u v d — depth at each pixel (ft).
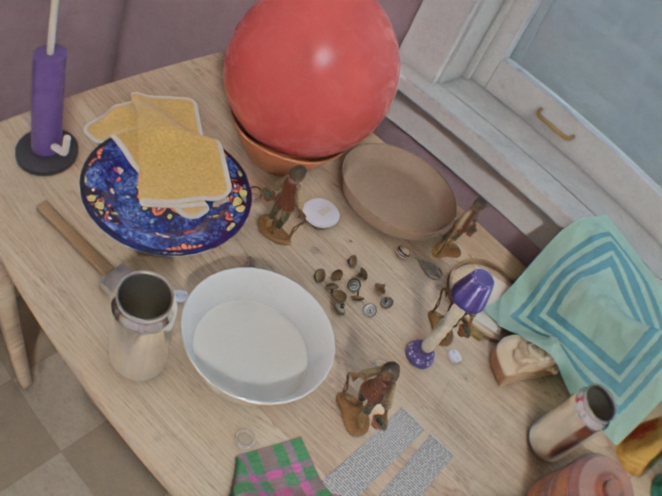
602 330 2.364
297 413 2.005
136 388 1.839
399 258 2.715
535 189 2.707
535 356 2.369
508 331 2.662
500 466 2.131
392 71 2.329
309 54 2.121
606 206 2.861
